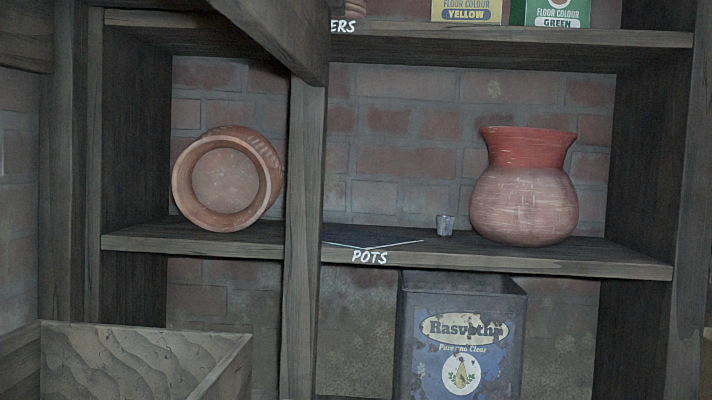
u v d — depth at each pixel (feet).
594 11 4.871
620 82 4.795
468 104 4.975
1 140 3.221
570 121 4.943
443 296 4.035
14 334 2.713
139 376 2.886
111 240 3.897
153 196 4.767
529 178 4.058
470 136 4.993
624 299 4.499
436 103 4.986
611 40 3.675
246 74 5.035
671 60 3.941
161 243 3.884
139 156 4.458
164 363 2.872
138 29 3.903
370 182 5.049
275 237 4.130
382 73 4.979
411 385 4.085
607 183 4.960
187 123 5.076
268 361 5.196
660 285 3.933
